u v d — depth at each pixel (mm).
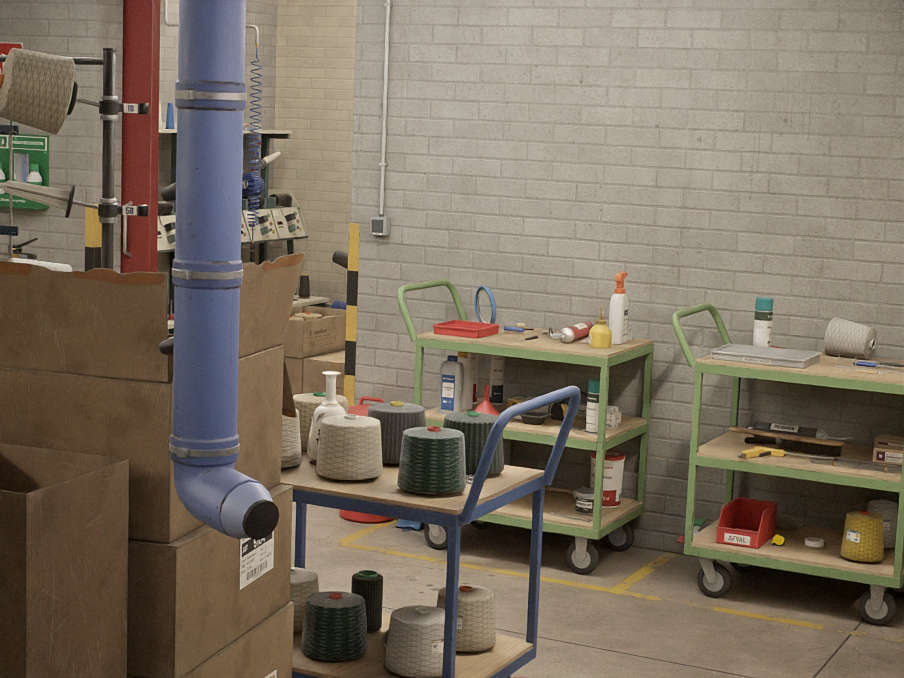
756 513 6008
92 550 3087
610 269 6446
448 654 4174
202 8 2525
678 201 6291
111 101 3992
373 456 4372
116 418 3252
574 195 6479
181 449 2616
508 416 4073
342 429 4339
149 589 3270
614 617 5605
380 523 6741
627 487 6515
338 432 4342
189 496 2630
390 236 6866
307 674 4376
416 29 6707
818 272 6081
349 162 12066
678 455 6405
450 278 6763
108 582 3150
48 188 4001
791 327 6149
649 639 5384
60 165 7598
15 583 2899
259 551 3635
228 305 2608
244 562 3561
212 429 2622
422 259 6811
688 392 6358
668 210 6313
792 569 5687
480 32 6581
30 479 3265
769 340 5971
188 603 3312
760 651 5306
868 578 5572
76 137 7539
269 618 3714
